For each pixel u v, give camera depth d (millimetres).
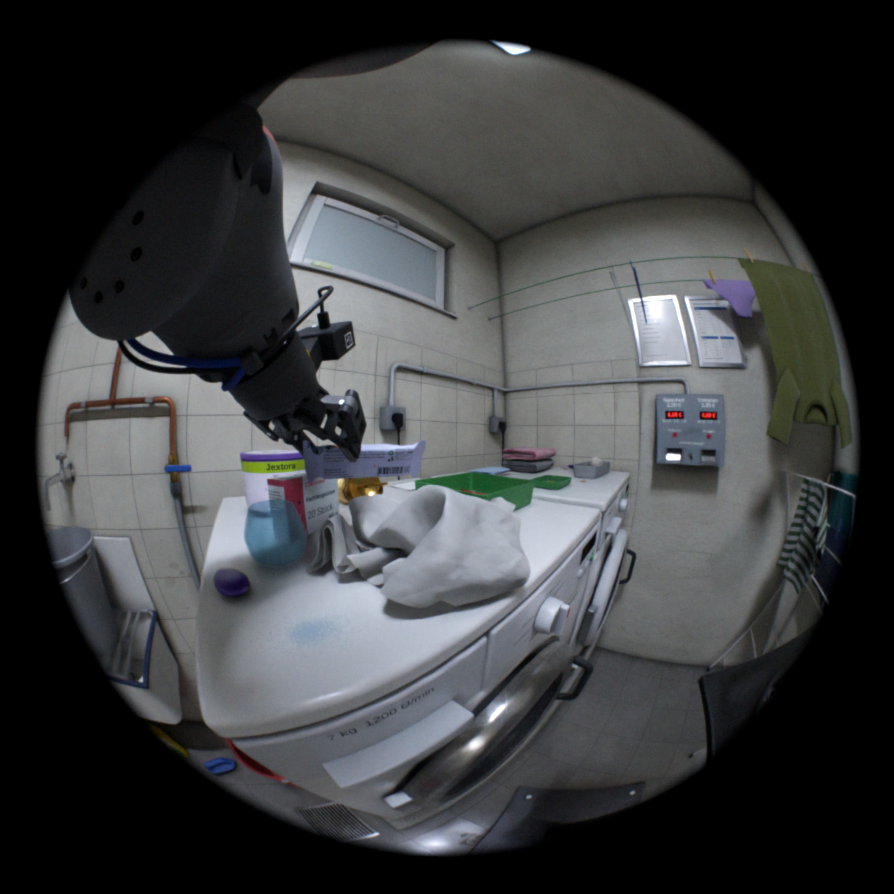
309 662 102
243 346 108
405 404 921
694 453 640
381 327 832
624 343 899
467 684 157
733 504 551
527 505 492
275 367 144
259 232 71
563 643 314
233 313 89
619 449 952
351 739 77
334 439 240
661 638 686
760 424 450
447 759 124
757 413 459
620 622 872
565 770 251
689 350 679
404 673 112
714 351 586
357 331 763
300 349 165
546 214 984
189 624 339
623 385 922
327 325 229
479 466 1239
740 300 366
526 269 1212
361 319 774
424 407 984
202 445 452
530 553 277
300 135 307
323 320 224
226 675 63
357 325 766
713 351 590
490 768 206
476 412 1208
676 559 727
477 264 1202
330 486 367
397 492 611
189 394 414
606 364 970
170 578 335
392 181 749
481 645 165
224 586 136
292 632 125
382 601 184
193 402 425
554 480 733
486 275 1261
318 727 67
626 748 240
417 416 962
